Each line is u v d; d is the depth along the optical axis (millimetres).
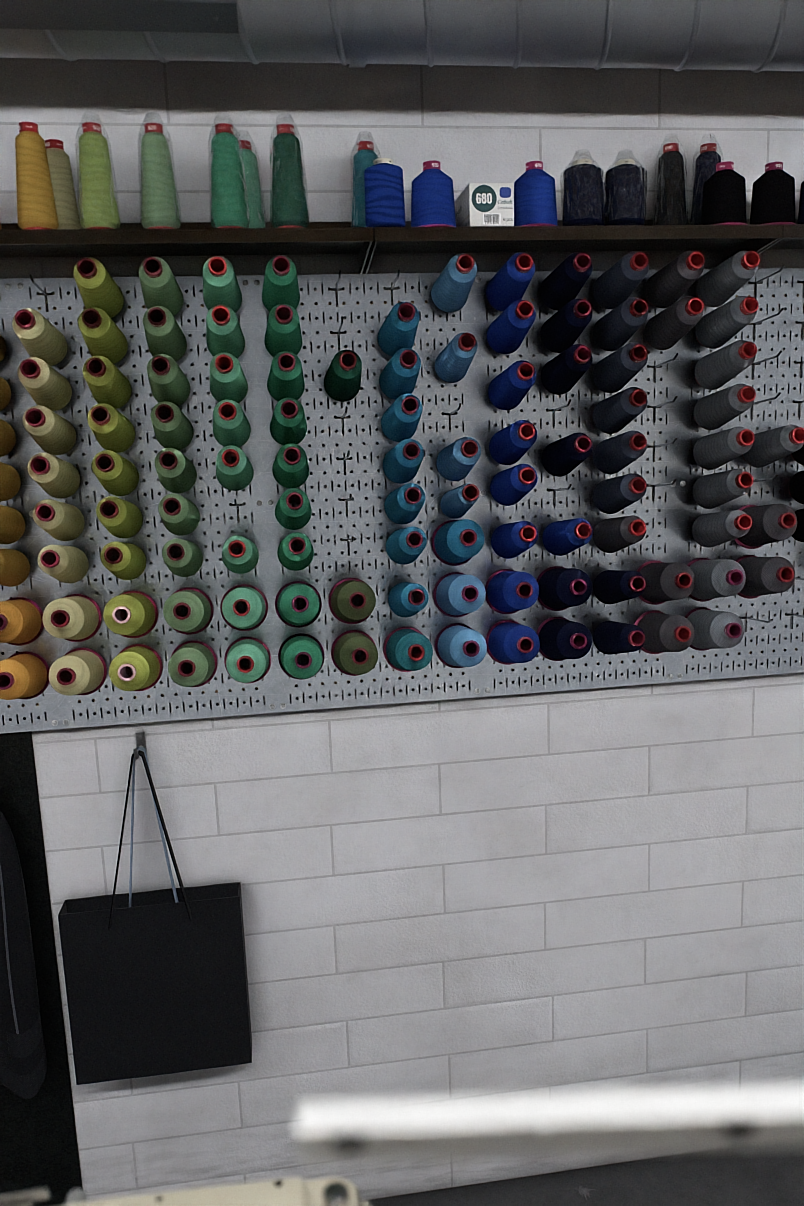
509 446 1653
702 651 1915
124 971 1799
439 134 1691
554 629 1770
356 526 1769
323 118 1658
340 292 1692
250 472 1649
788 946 2090
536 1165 2092
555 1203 2020
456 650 1707
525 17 1370
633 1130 323
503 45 1408
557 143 1722
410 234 1519
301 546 1760
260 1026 1938
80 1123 1918
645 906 2021
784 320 1821
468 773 1909
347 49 1391
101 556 1564
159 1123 1942
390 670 1827
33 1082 1828
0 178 1600
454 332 1734
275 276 1520
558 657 1793
